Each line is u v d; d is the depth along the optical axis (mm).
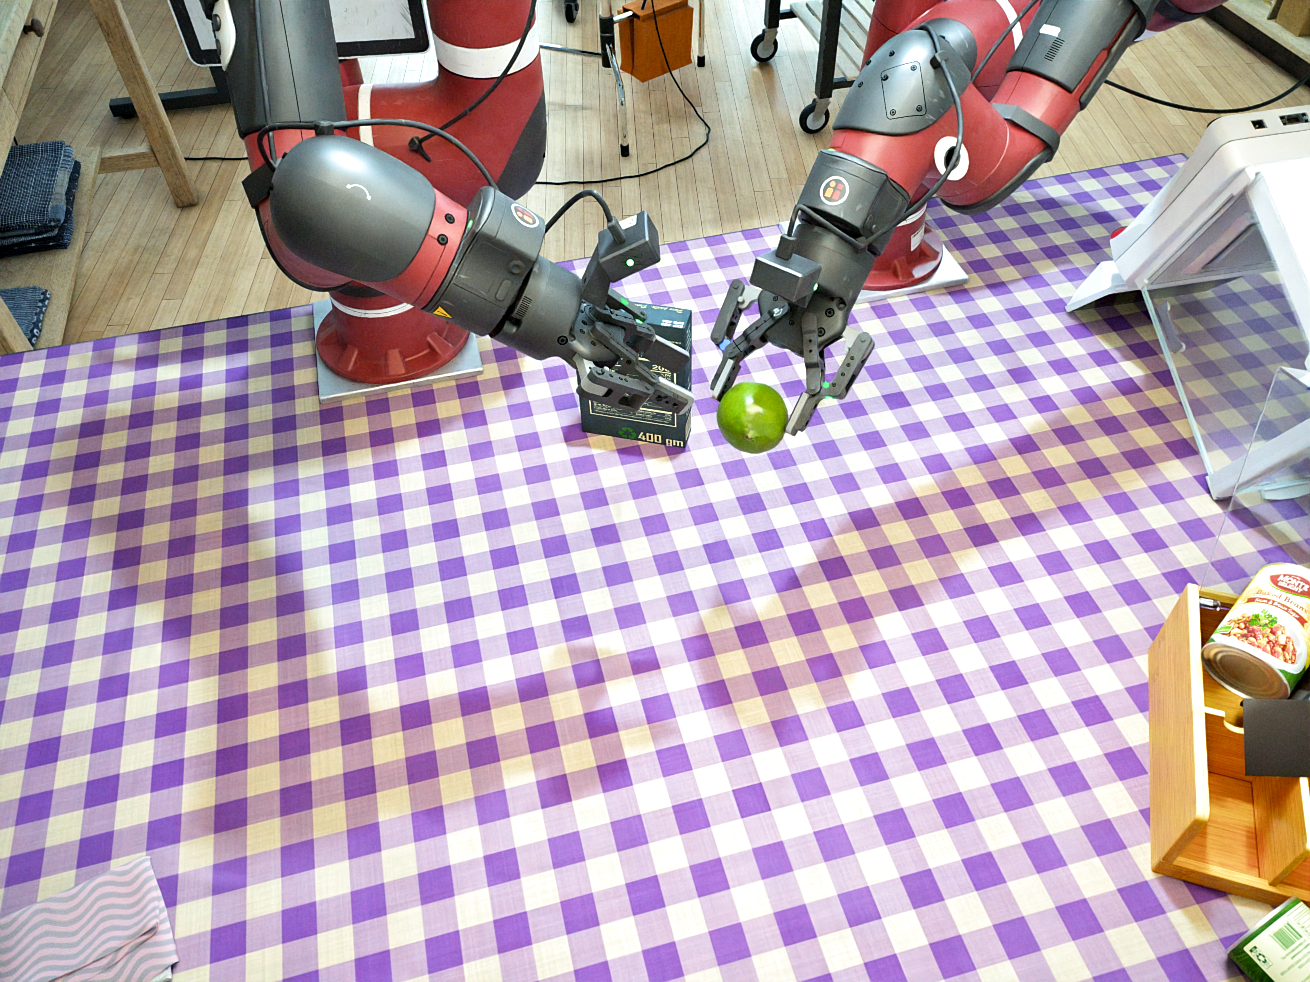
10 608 1142
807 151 3255
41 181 2653
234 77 821
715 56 3704
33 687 1074
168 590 1155
